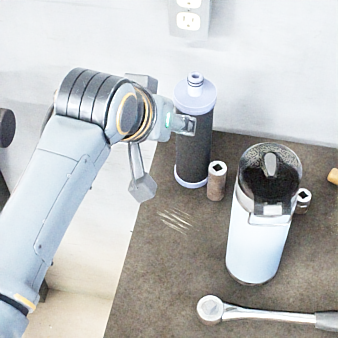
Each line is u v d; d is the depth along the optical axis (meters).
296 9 0.860
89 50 1.007
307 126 1.052
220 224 0.959
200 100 0.848
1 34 1.017
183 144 0.918
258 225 0.737
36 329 1.796
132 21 0.938
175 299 0.883
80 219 1.478
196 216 0.968
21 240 0.498
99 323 1.806
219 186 0.952
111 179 1.308
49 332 1.790
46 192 0.518
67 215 0.539
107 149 0.575
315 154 1.043
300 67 0.946
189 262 0.919
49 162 0.529
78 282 1.790
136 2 0.906
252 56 0.947
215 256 0.925
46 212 0.514
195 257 0.924
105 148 0.570
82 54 1.017
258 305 0.877
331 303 0.879
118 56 1.005
